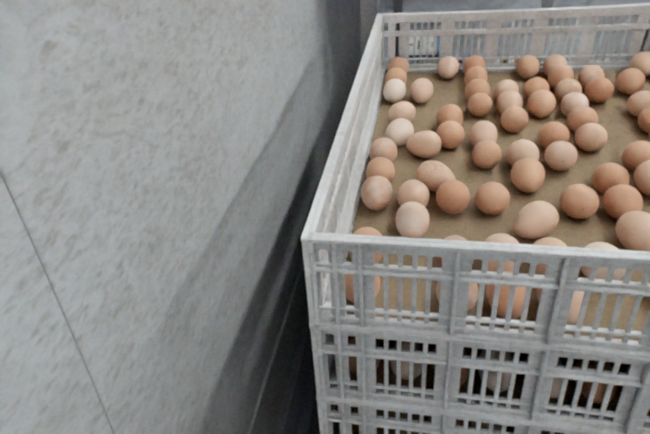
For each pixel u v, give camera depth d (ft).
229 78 2.409
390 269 1.740
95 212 1.473
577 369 1.848
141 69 1.675
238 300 2.663
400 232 2.273
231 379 2.625
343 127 2.365
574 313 1.803
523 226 2.207
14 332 1.211
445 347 1.894
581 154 2.833
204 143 2.164
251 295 2.867
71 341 1.404
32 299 1.258
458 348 1.886
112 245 1.559
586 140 2.773
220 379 2.476
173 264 1.943
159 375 1.887
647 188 2.423
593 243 2.039
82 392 1.463
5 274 1.176
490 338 1.811
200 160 2.132
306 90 3.960
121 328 1.630
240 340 2.726
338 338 1.928
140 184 1.694
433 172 2.533
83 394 1.468
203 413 2.300
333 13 4.926
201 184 2.151
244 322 2.774
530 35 11.533
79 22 1.381
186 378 2.109
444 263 1.697
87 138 1.426
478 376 2.185
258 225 2.929
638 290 1.619
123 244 1.615
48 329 1.317
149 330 1.798
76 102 1.377
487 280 1.685
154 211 1.788
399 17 3.807
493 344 1.814
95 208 1.472
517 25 12.164
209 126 2.207
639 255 1.556
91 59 1.432
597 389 1.997
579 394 1.907
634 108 3.076
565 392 2.109
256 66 2.781
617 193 2.300
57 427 1.375
